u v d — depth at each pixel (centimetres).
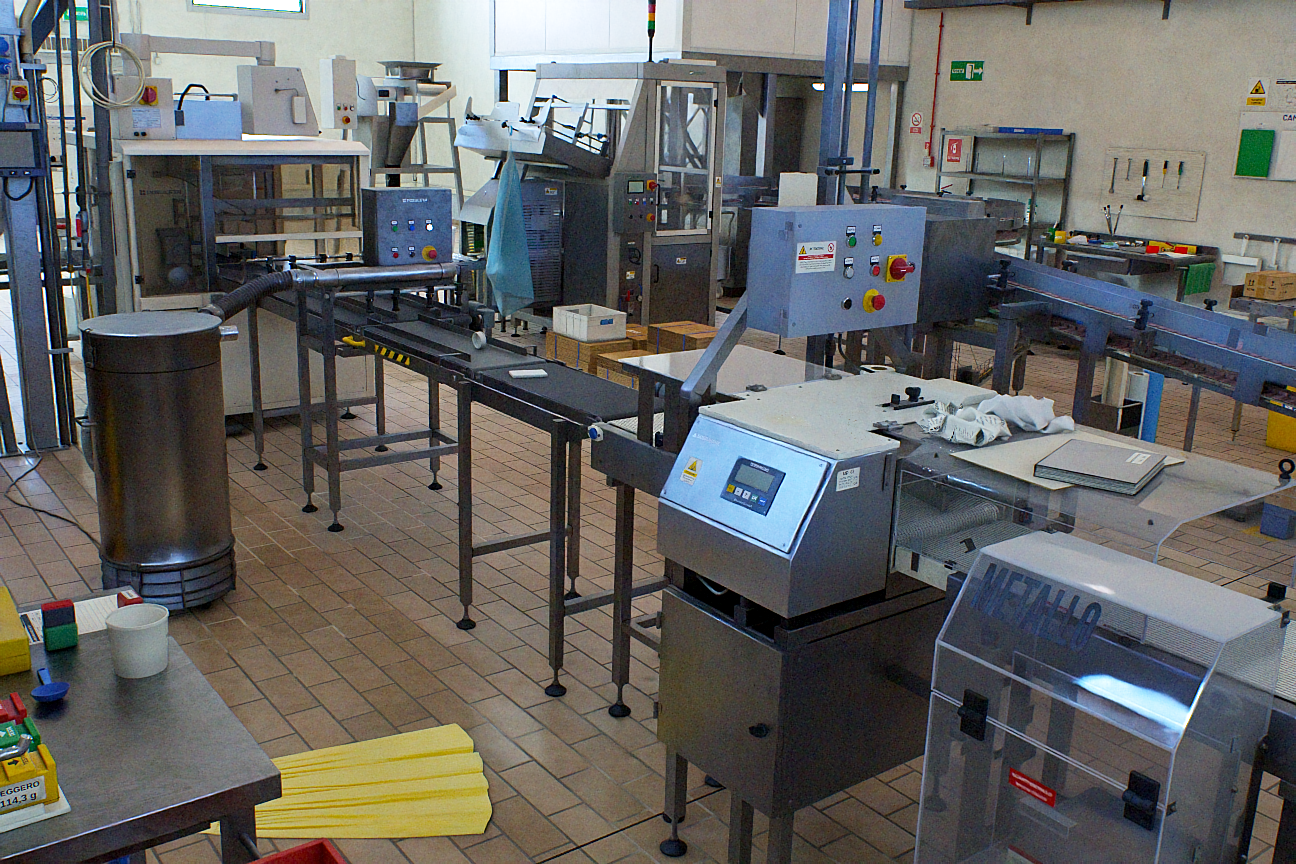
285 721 356.8
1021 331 1015.8
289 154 631.1
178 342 400.5
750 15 955.5
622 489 347.9
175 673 193.8
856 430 262.2
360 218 665.5
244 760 169.2
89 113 824.8
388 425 683.1
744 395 296.6
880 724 275.7
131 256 598.8
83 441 451.5
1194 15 862.7
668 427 321.1
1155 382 630.3
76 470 584.8
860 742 272.6
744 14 951.6
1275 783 340.4
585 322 742.9
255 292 457.4
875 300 287.8
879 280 291.3
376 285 492.1
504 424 693.2
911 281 298.5
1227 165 857.8
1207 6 854.4
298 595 447.0
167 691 187.9
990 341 462.7
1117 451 246.4
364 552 491.3
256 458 613.3
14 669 191.6
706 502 264.2
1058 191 970.6
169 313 432.0
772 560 247.3
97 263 638.0
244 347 641.7
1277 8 816.4
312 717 359.6
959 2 993.9
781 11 973.7
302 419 526.7
